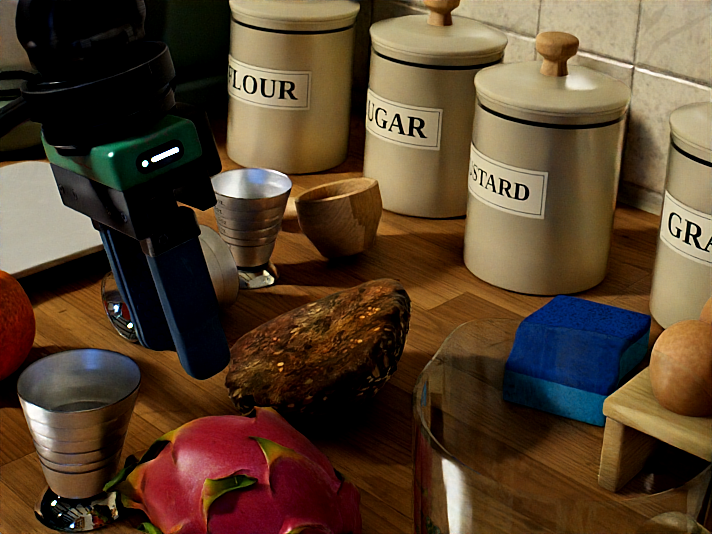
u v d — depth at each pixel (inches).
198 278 17.58
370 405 25.73
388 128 36.05
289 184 31.30
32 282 29.63
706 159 28.92
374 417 25.28
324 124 38.95
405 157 35.94
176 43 43.59
